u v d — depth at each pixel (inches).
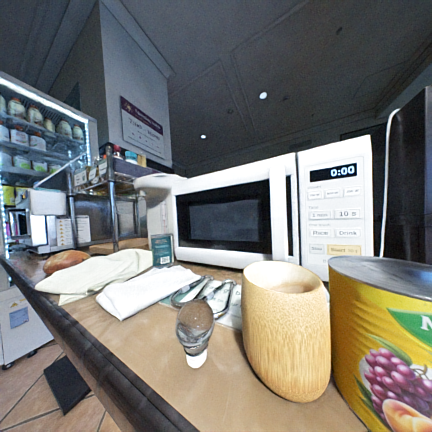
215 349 5.47
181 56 69.41
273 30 61.43
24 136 33.94
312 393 3.54
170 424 3.53
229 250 12.65
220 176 12.52
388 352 2.86
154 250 15.04
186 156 179.73
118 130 52.07
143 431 3.63
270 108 106.25
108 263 13.67
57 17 54.29
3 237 29.87
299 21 58.99
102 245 26.74
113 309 7.90
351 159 8.12
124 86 54.69
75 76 60.71
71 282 11.02
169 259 15.65
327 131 129.43
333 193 8.56
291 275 5.65
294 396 3.59
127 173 21.96
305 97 97.84
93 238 30.50
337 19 58.98
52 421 21.65
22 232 30.13
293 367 3.53
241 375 4.53
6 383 27.30
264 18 57.54
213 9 54.33
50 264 14.81
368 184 7.83
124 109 53.75
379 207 17.15
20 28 56.76
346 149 8.25
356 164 8.00
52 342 36.40
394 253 15.30
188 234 14.99
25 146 33.63
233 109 105.06
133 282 9.58
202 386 4.28
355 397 3.48
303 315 3.52
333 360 4.26
